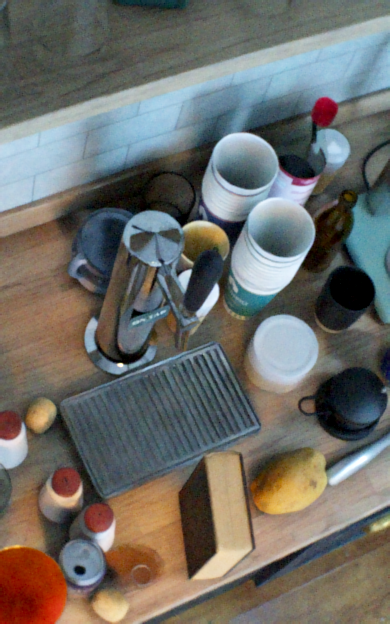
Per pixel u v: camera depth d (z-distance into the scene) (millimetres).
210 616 2409
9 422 1443
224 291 1680
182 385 1622
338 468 1593
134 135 1601
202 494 1402
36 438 1554
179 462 1574
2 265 1653
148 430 1585
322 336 1701
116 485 1521
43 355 1607
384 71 1787
